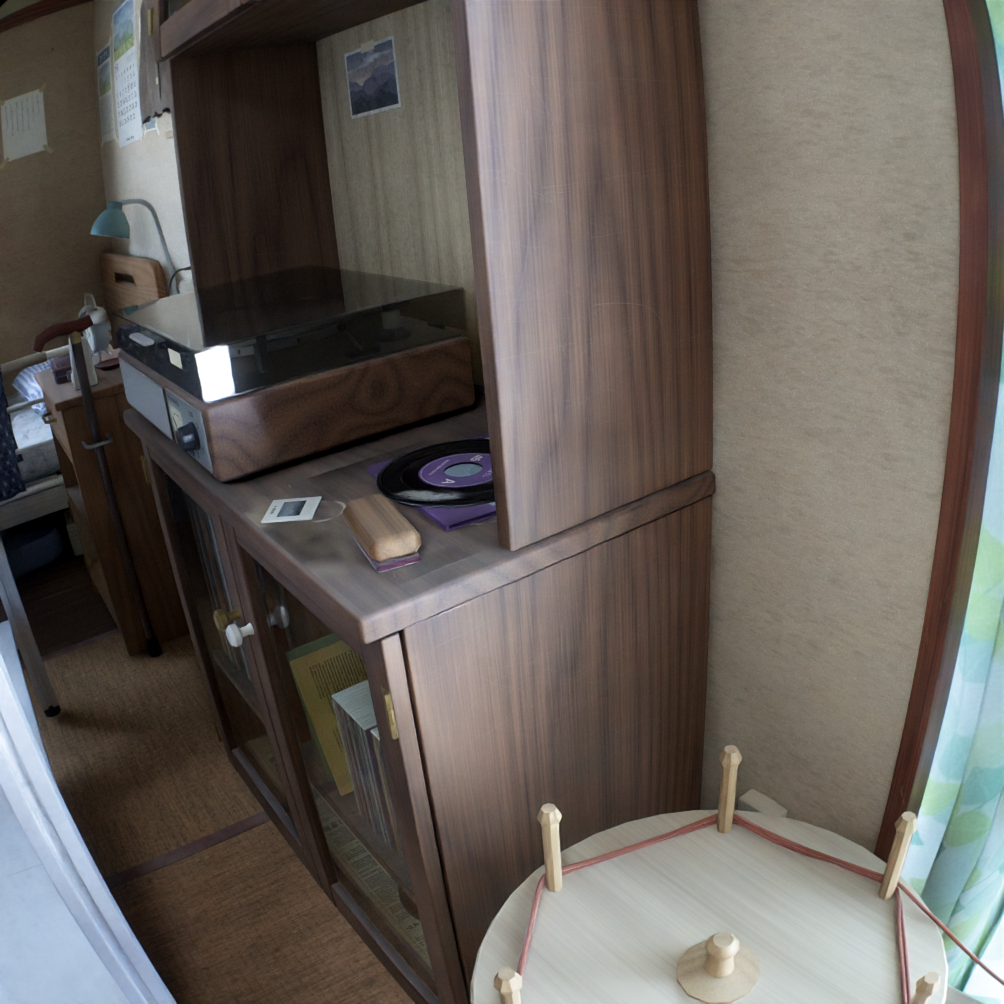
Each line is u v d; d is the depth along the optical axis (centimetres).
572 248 66.6
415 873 79.8
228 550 98.9
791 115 67.3
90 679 183.9
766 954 62.9
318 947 115.9
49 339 157.5
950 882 78.4
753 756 96.7
